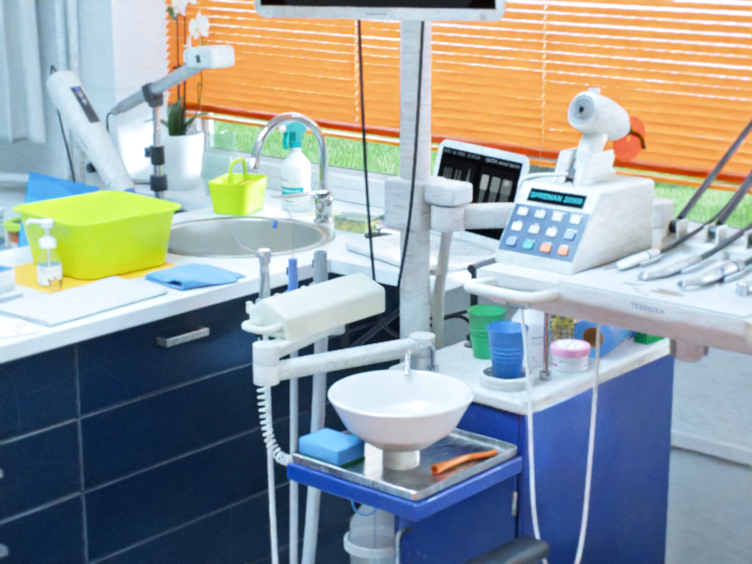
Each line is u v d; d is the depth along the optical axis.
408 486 2.410
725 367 3.179
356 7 2.545
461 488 2.431
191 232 3.695
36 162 4.562
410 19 2.535
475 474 2.464
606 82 3.443
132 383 2.997
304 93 4.058
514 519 2.586
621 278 2.283
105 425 2.961
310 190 3.988
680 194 8.664
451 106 3.737
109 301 2.976
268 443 2.723
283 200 3.978
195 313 3.094
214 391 3.171
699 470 3.267
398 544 2.723
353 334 3.477
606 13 3.406
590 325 2.737
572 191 2.365
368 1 2.535
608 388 2.720
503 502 2.594
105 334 2.926
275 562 2.778
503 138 3.657
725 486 3.233
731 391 3.180
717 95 3.267
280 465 3.361
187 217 3.766
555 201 2.373
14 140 4.377
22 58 4.361
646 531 2.909
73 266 3.159
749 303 2.147
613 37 3.514
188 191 4.239
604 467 2.753
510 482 2.576
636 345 2.823
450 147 3.504
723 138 3.277
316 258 2.743
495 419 2.574
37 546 2.882
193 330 3.098
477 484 2.463
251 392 3.255
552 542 2.660
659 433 2.887
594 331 2.795
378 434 2.399
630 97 3.406
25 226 3.243
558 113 3.548
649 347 2.811
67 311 2.907
